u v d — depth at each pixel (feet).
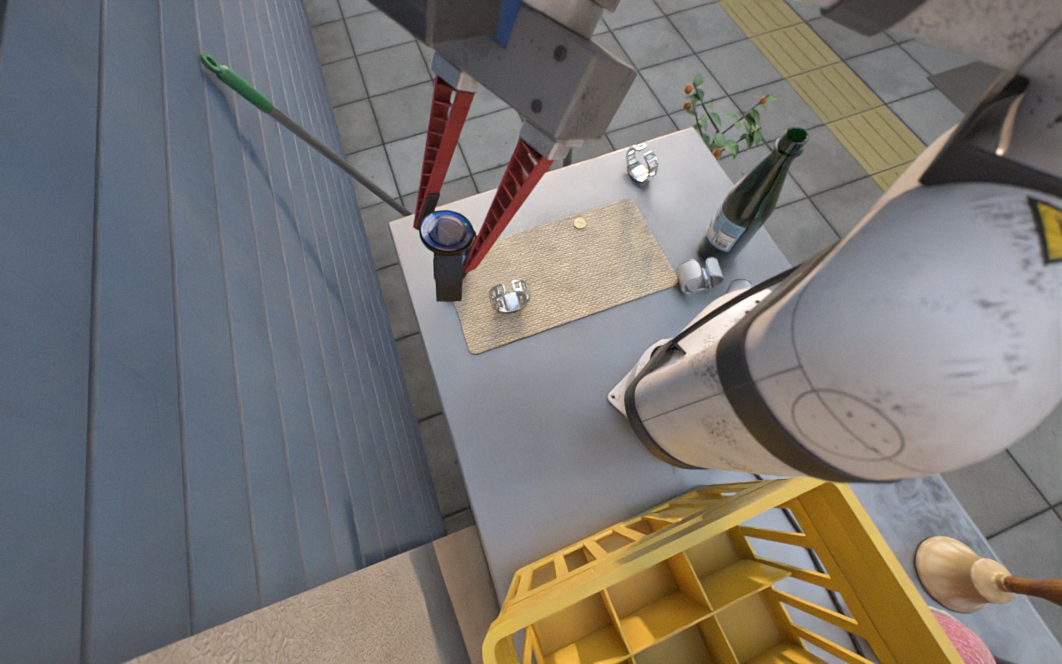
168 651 0.657
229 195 2.097
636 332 2.070
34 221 1.050
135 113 1.592
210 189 1.947
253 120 2.777
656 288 2.148
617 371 1.997
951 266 0.408
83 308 1.106
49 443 0.908
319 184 3.861
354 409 2.748
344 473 2.273
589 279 2.176
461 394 1.970
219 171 2.094
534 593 1.107
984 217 0.427
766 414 0.539
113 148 1.423
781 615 1.550
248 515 1.440
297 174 3.292
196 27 2.437
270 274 2.234
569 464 1.842
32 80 1.196
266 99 2.597
